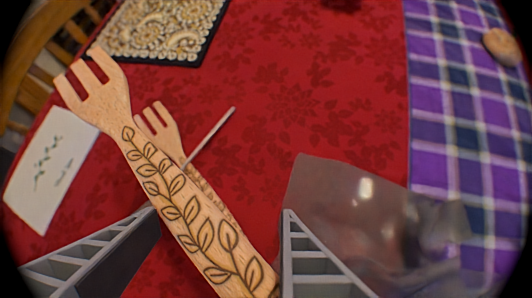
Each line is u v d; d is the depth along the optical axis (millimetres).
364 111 377
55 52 552
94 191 363
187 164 339
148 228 106
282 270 72
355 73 409
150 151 135
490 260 266
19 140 913
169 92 431
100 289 73
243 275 90
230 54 456
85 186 368
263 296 85
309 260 77
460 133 344
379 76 402
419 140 347
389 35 441
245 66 439
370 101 383
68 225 342
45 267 71
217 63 449
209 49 467
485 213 292
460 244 281
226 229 103
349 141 358
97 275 72
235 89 419
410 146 344
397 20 458
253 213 327
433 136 347
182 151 370
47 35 521
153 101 426
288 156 357
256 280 89
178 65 452
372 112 375
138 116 398
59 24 542
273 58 441
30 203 363
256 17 495
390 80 397
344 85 401
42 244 332
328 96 395
